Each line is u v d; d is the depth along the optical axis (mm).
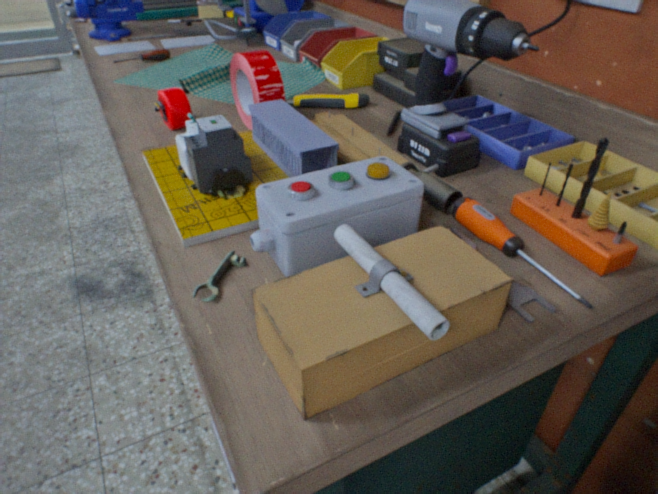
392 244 467
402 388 407
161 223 613
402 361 406
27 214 2181
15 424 1310
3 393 1392
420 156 742
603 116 721
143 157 768
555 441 1050
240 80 851
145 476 1193
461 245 466
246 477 344
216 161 629
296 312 390
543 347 445
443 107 730
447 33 627
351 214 506
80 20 1599
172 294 503
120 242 2005
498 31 569
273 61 790
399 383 411
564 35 764
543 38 799
